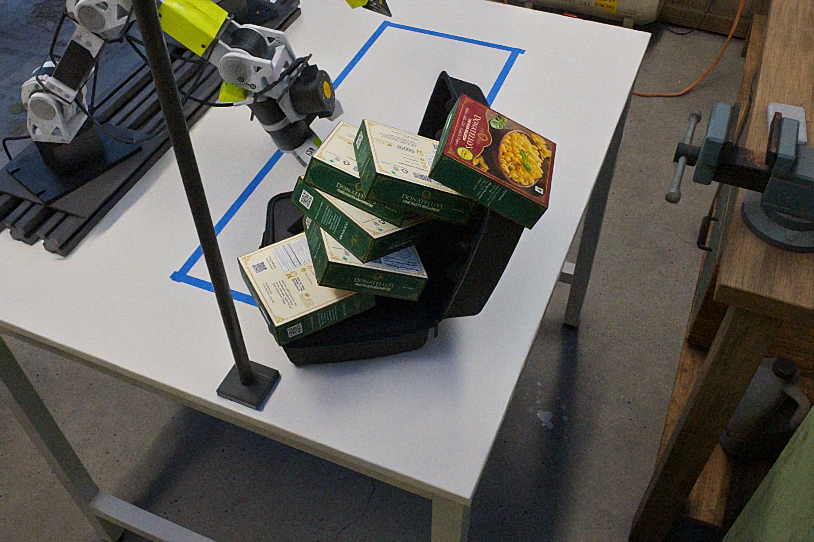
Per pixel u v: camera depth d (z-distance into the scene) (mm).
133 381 1087
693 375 1880
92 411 2071
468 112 904
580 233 2488
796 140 1129
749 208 1225
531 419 2034
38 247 1197
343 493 1903
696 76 3066
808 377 1862
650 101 2958
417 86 1465
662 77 3064
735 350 1252
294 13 1622
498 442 1990
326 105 1088
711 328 1878
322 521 1855
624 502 1873
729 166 1181
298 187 949
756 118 1408
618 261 2404
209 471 1948
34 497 1905
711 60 3142
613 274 2369
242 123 1398
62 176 1224
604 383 2105
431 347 1057
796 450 1108
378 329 1006
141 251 1188
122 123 1339
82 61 1078
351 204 937
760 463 1718
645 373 2124
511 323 1082
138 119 1354
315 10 1661
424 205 900
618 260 2407
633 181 2652
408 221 961
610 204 2577
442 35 1584
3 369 1309
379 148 915
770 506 1156
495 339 1064
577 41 1562
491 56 1529
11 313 1109
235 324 918
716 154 1146
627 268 2384
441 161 841
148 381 1041
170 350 1060
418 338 1020
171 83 675
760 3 2979
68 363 2179
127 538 1832
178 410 2070
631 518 1845
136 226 1225
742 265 1166
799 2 1689
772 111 1390
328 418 985
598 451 1967
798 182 1135
